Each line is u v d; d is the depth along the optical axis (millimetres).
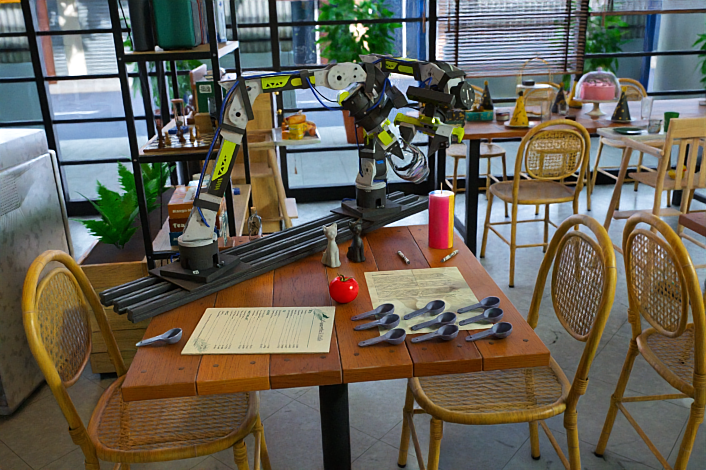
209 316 1367
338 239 1787
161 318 1374
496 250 3777
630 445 2054
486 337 1247
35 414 2326
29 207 2400
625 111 3498
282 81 1415
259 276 1581
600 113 3798
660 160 3180
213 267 1510
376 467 1996
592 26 7583
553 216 4362
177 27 2186
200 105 2732
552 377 1646
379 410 2285
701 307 1433
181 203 2369
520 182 3526
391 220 1941
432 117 1611
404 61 1676
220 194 1466
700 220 1881
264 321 1336
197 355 1217
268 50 7272
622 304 3034
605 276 1439
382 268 1605
